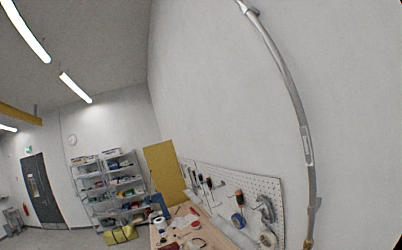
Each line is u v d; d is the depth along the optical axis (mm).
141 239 2029
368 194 84
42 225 1562
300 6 175
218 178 813
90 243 1667
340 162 180
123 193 2773
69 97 2695
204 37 596
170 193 1986
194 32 665
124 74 2977
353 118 146
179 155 1926
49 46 1099
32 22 544
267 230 413
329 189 203
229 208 757
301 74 253
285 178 359
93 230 2278
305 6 163
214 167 831
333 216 170
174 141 1994
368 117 108
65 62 1627
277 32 270
